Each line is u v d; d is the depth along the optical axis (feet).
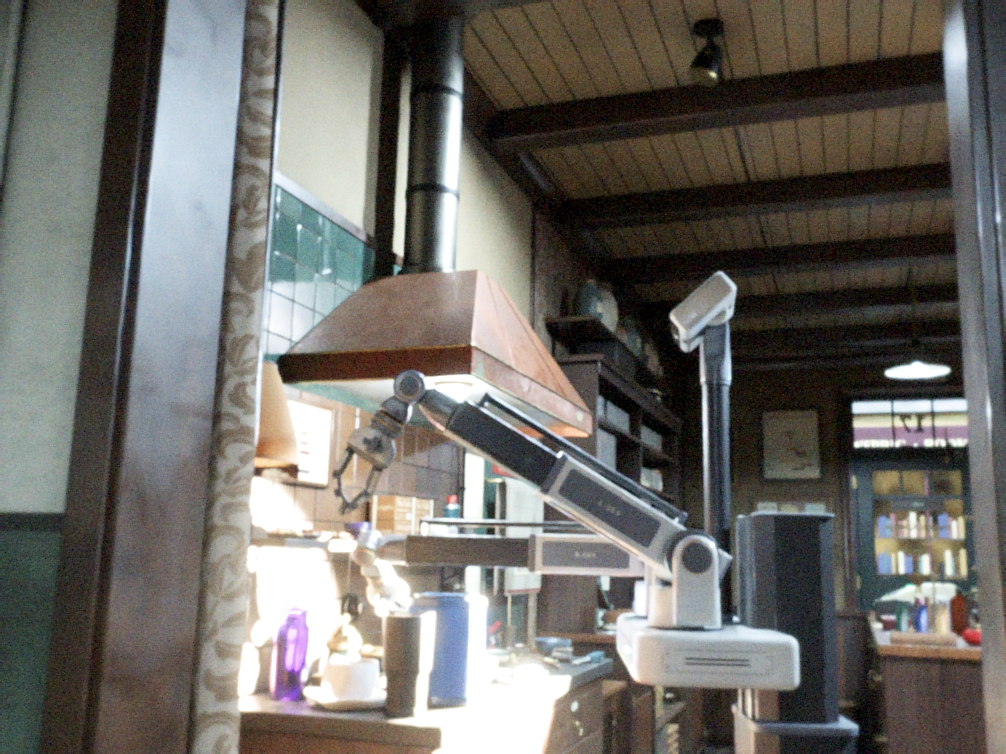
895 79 10.866
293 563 7.259
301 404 7.991
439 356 7.430
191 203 3.931
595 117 12.001
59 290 3.760
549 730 8.498
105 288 3.635
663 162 13.975
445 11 9.484
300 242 8.235
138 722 3.531
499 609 12.567
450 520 7.379
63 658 3.399
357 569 8.859
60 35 4.005
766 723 5.903
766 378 26.957
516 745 7.652
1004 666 2.496
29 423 3.691
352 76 9.277
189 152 3.931
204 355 3.975
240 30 4.304
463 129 12.017
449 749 6.412
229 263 4.255
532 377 8.801
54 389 3.680
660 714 16.620
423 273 9.258
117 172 3.717
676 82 11.628
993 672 2.696
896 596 17.787
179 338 3.829
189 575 3.834
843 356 26.199
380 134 9.806
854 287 20.055
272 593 7.547
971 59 2.773
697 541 5.697
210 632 3.971
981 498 2.802
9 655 3.523
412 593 9.988
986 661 2.829
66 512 3.509
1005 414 2.581
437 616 6.952
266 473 6.803
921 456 25.411
